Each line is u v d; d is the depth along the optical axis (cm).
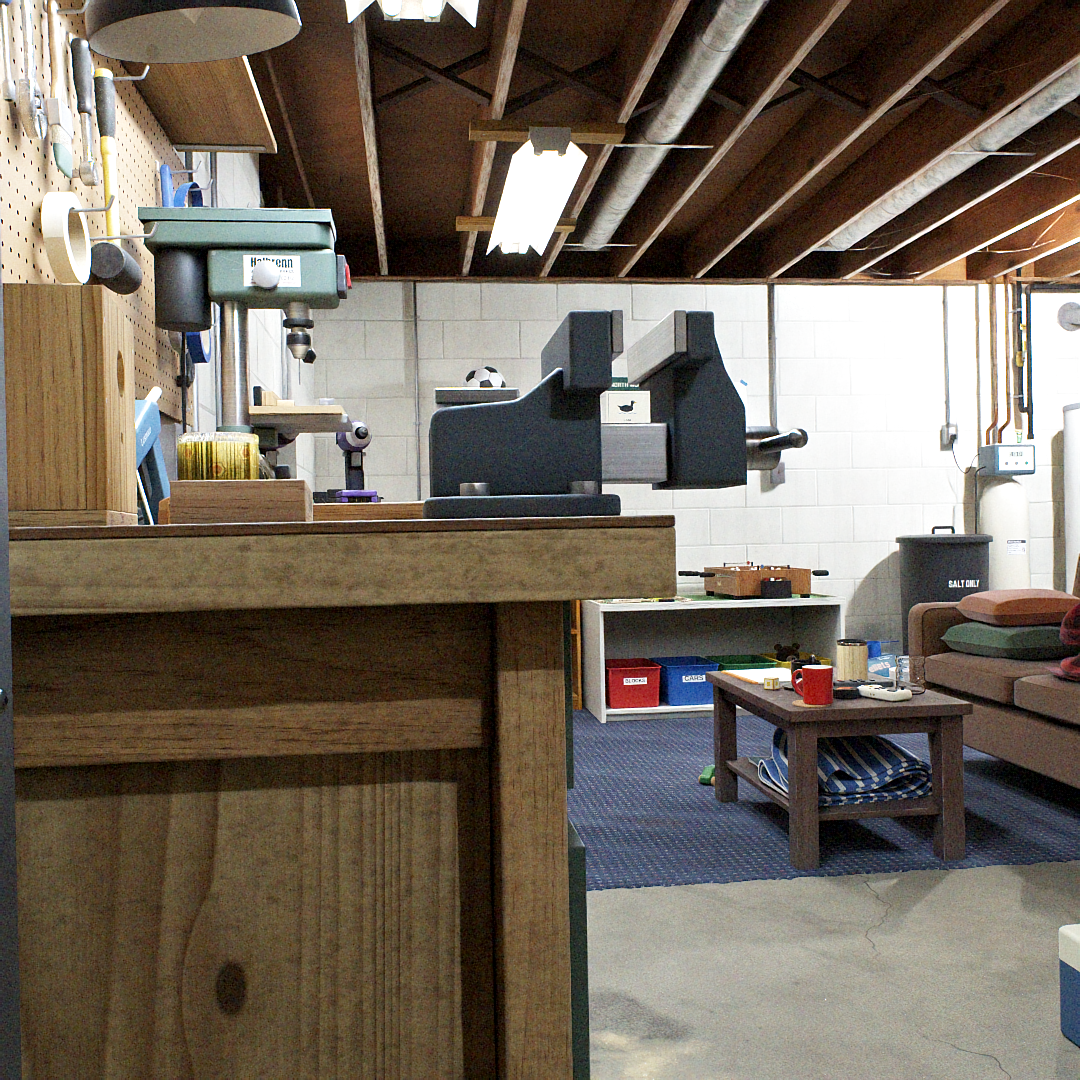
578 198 425.6
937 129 384.3
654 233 477.0
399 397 553.2
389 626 60.9
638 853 294.3
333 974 64.4
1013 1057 178.6
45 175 136.5
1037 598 353.6
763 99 330.2
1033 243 536.7
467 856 65.3
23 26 125.5
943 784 281.9
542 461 66.7
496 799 61.5
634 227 513.1
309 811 64.1
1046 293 595.4
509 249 456.4
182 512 60.6
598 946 230.1
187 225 172.5
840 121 369.1
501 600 53.2
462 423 66.1
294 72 358.0
